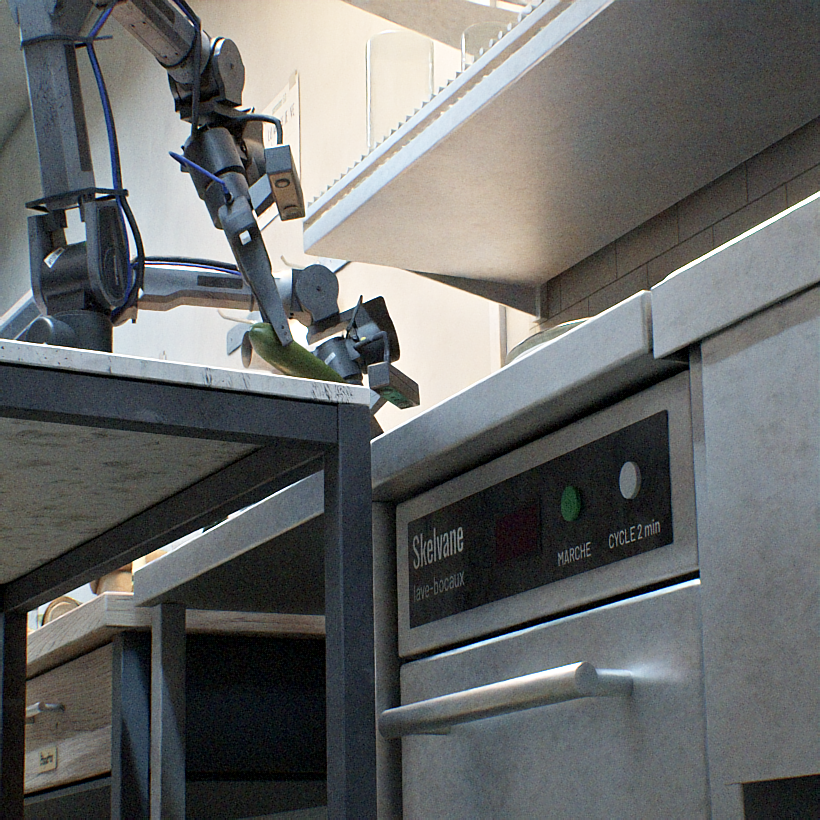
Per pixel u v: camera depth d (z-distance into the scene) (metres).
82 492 2.023
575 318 2.617
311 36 3.599
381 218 2.396
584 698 1.451
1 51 5.242
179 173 4.274
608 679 1.380
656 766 1.355
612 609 1.423
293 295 2.443
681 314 1.295
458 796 1.628
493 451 1.614
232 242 1.991
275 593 2.304
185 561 2.200
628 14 1.865
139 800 2.378
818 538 1.153
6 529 2.203
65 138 1.803
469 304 2.927
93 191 1.795
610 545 1.430
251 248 1.993
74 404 1.565
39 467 1.905
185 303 2.442
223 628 2.452
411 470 1.675
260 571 2.151
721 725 1.231
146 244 4.466
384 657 1.768
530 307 2.689
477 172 2.256
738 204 2.283
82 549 2.295
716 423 1.259
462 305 2.948
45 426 1.746
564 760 1.471
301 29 3.648
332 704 1.663
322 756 2.514
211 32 4.135
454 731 1.642
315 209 2.499
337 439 1.692
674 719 1.339
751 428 1.223
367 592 1.678
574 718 1.462
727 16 1.877
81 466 1.906
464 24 2.722
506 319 2.814
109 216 1.815
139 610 2.402
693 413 1.311
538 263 2.584
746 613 1.215
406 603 1.746
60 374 1.563
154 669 2.344
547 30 1.947
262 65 3.831
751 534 1.215
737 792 1.237
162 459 1.888
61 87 1.802
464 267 2.591
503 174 2.264
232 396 1.643
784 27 1.905
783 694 1.175
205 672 2.456
